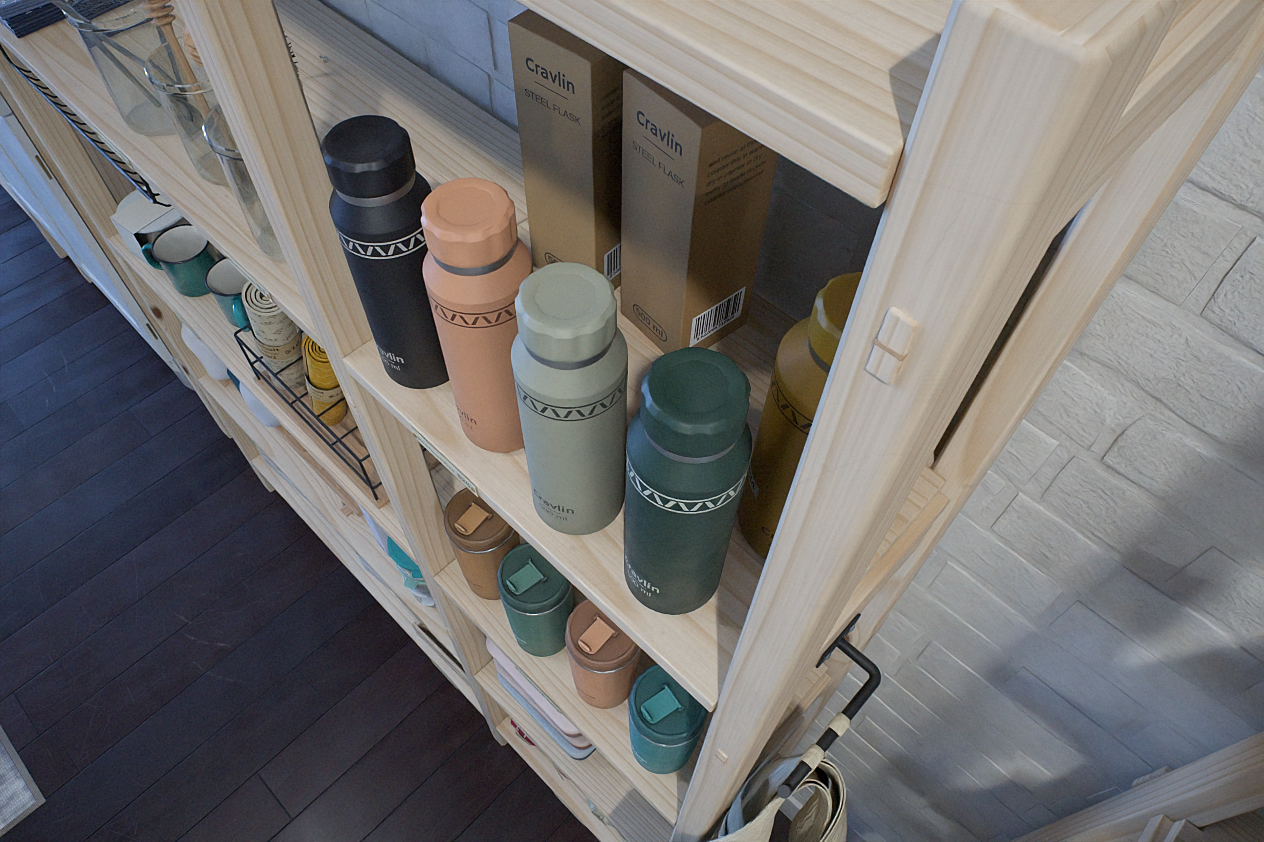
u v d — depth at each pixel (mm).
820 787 745
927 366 229
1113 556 656
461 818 1671
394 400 683
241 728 1759
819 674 1002
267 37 496
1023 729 893
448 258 497
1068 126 166
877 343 234
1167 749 744
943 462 644
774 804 711
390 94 909
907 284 217
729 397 423
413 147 860
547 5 252
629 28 233
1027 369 534
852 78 213
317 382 1018
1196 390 520
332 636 1875
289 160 557
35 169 1444
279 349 1063
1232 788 628
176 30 973
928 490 645
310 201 590
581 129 602
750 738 540
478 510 932
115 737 1742
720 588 597
